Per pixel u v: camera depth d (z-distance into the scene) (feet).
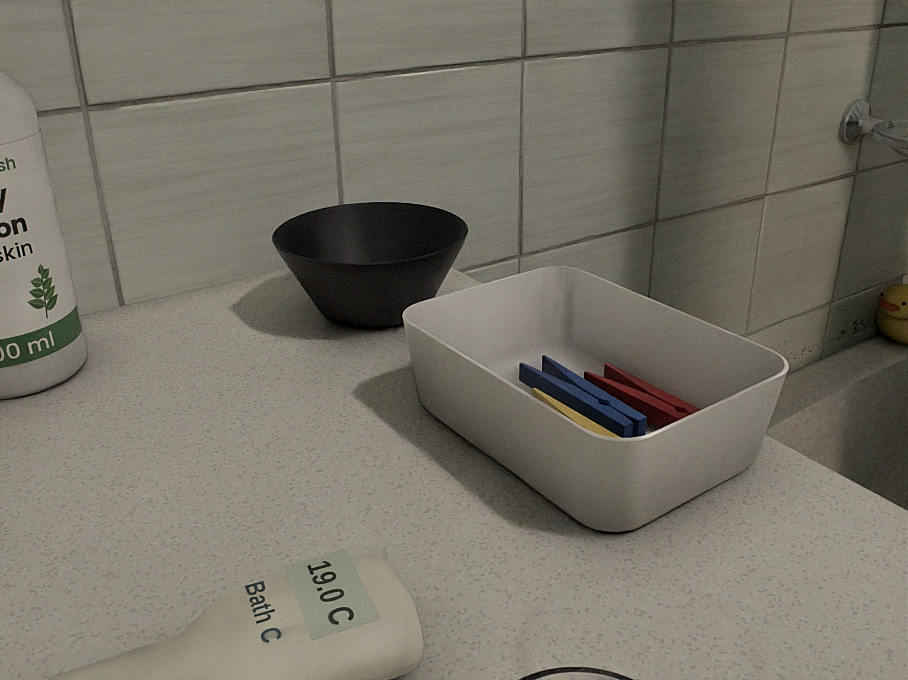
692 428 0.989
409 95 1.890
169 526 1.053
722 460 1.073
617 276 2.483
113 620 0.907
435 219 1.690
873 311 3.420
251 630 0.780
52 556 1.002
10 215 1.241
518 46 2.005
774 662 0.845
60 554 1.005
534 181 2.180
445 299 1.309
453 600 0.933
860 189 3.048
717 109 2.470
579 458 0.981
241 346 1.514
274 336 1.551
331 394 1.354
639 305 1.305
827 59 2.676
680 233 2.572
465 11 1.892
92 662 0.853
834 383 3.068
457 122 1.986
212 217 1.737
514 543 1.020
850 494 1.097
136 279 1.694
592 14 2.092
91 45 1.495
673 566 0.978
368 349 1.498
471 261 2.158
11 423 1.280
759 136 2.621
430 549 1.011
